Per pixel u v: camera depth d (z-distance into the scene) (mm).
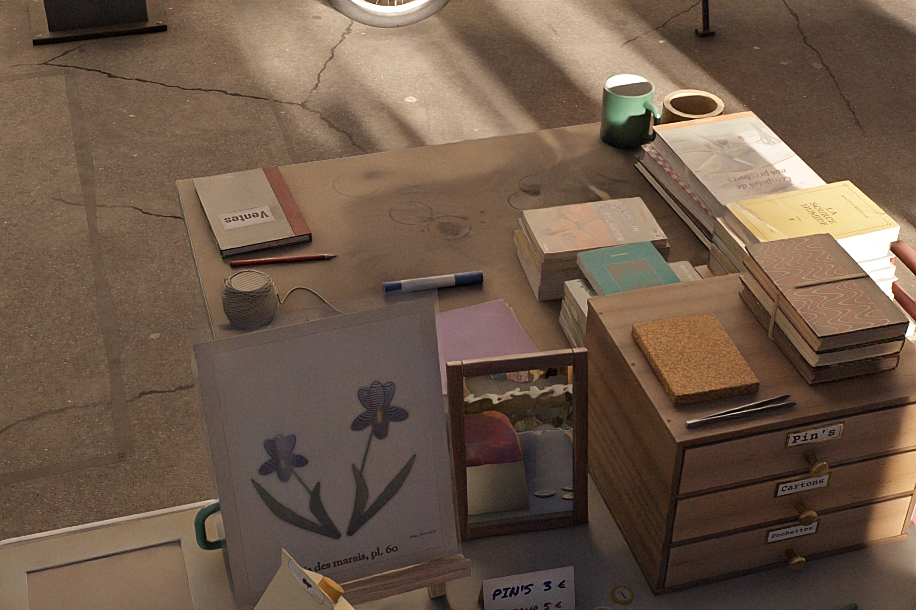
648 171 2066
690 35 4150
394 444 1324
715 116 2081
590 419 1523
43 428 2673
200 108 3738
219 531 1476
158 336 2915
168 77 3884
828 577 1433
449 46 4068
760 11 4298
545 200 2028
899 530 1465
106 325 2943
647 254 1763
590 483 1543
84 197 3360
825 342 1319
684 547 1375
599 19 4235
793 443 1328
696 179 1956
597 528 1487
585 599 1405
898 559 1455
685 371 1345
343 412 1295
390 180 2069
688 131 2042
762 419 1307
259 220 1949
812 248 1432
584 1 4343
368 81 3879
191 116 3700
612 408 1445
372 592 1339
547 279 1803
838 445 1350
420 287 1832
